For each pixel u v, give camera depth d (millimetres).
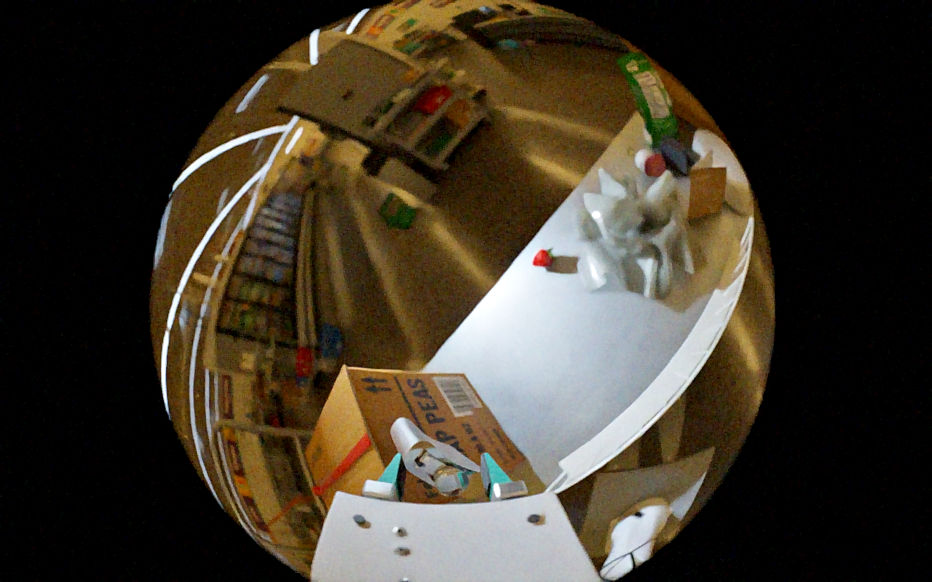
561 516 73
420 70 1641
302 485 4796
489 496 120
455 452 197
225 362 2601
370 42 1028
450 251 2078
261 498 3336
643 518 211
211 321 2924
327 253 4495
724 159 109
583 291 385
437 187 2392
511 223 1729
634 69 124
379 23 3288
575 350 376
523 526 72
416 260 2359
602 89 1252
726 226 187
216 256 6436
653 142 279
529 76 1894
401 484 117
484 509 86
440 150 2161
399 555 52
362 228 3465
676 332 263
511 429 416
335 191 5656
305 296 4294
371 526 67
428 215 2396
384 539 60
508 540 64
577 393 357
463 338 531
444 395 410
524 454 386
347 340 3053
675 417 777
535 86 1805
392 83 1656
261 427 410
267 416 6337
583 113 1407
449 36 4590
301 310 4018
